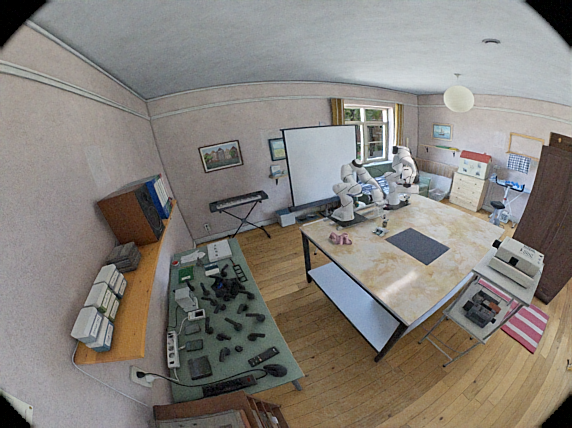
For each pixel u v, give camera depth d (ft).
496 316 2.661
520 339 2.819
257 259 9.164
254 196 10.049
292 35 3.511
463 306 3.061
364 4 1.919
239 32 3.043
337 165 7.801
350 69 6.806
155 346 2.705
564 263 2.650
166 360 2.747
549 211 3.167
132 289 2.022
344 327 5.373
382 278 3.752
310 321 5.776
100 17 0.955
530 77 2.467
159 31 2.131
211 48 3.635
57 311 1.128
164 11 1.545
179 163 8.679
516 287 1.910
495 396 1.799
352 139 7.481
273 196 11.535
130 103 4.785
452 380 2.861
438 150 12.590
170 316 3.736
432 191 13.052
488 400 1.816
